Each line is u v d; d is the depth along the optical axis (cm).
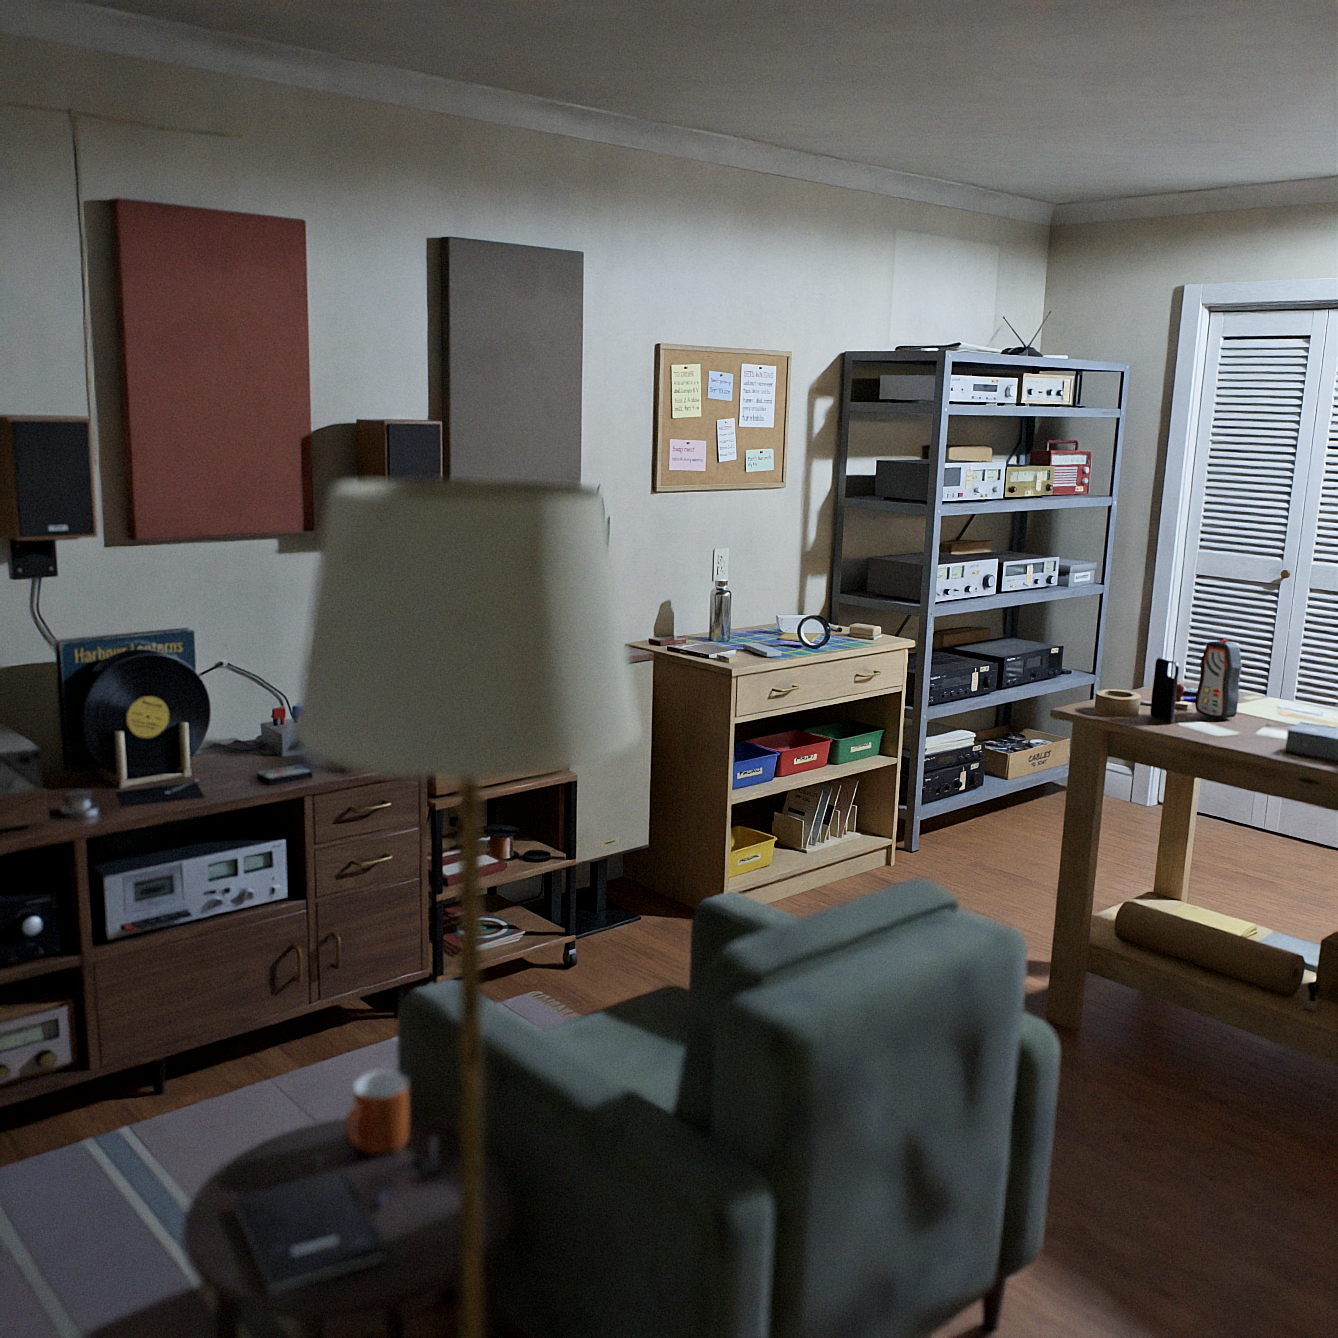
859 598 493.2
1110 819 534.2
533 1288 206.4
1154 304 526.7
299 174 340.4
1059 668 543.7
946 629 557.8
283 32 313.6
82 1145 286.4
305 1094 309.4
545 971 379.8
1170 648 541.2
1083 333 551.3
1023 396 496.3
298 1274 169.6
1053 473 519.6
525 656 132.4
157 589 334.6
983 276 533.3
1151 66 322.7
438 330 374.6
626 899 435.5
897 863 476.5
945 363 452.1
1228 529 520.5
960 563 483.9
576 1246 195.9
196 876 301.7
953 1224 210.6
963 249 522.0
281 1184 190.6
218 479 335.4
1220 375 515.8
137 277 314.1
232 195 330.0
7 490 293.8
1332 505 490.5
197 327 325.4
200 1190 188.6
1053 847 498.4
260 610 353.8
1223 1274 254.9
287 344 341.3
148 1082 313.8
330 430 358.2
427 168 363.8
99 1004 289.7
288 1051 330.1
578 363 403.0
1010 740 563.6
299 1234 177.6
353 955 330.7
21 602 313.8
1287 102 356.3
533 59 332.6
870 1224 196.2
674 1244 178.3
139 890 294.0
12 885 285.1
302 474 350.2
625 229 411.7
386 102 351.9
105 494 322.2
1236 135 400.8
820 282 472.4
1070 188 507.0
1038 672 533.1
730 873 428.2
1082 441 557.4
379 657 131.7
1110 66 323.7
